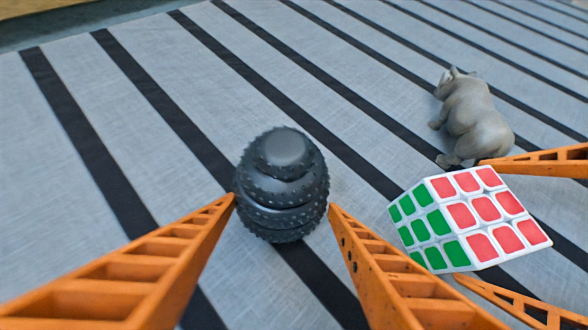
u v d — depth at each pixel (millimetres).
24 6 312
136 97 223
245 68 266
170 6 453
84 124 200
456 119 196
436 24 384
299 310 141
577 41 406
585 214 203
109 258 61
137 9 418
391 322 59
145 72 244
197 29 300
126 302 51
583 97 308
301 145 98
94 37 268
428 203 137
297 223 115
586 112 289
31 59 237
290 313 140
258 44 295
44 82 221
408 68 302
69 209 159
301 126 225
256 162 97
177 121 212
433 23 384
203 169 188
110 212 161
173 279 57
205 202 173
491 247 117
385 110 251
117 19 407
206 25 307
